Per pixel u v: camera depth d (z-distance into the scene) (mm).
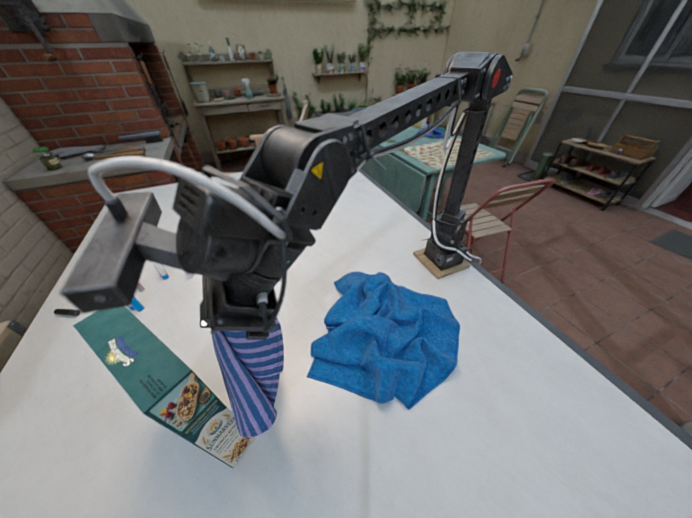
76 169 1443
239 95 3397
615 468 449
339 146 217
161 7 2793
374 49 3880
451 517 406
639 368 1397
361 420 511
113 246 192
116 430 504
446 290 772
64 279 833
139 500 426
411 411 522
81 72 1548
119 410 532
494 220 1747
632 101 2469
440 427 500
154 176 1604
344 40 3656
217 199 174
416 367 547
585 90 2756
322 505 418
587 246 2214
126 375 292
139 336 330
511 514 407
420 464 457
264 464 460
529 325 674
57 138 1675
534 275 1954
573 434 488
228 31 3118
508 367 589
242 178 235
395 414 518
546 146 3308
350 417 515
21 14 1318
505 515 407
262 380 386
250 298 271
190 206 183
